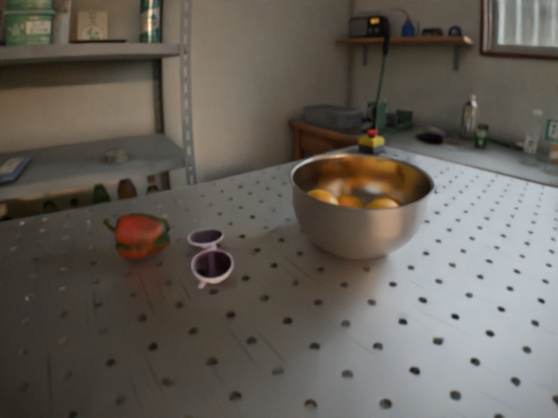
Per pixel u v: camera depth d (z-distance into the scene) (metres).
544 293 0.295
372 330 0.280
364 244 0.356
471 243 0.446
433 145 1.166
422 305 0.314
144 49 0.705
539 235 0.441
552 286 0.304
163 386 0.185
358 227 0.350
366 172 0.568
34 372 0.145
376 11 1.663
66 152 0.790
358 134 1.342
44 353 0.171
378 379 0.214
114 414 0.141
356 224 0.350
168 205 0.556
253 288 0.347
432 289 0.343
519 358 0.207
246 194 0.644
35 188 0.534
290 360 0.238
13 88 0.713
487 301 0.305
